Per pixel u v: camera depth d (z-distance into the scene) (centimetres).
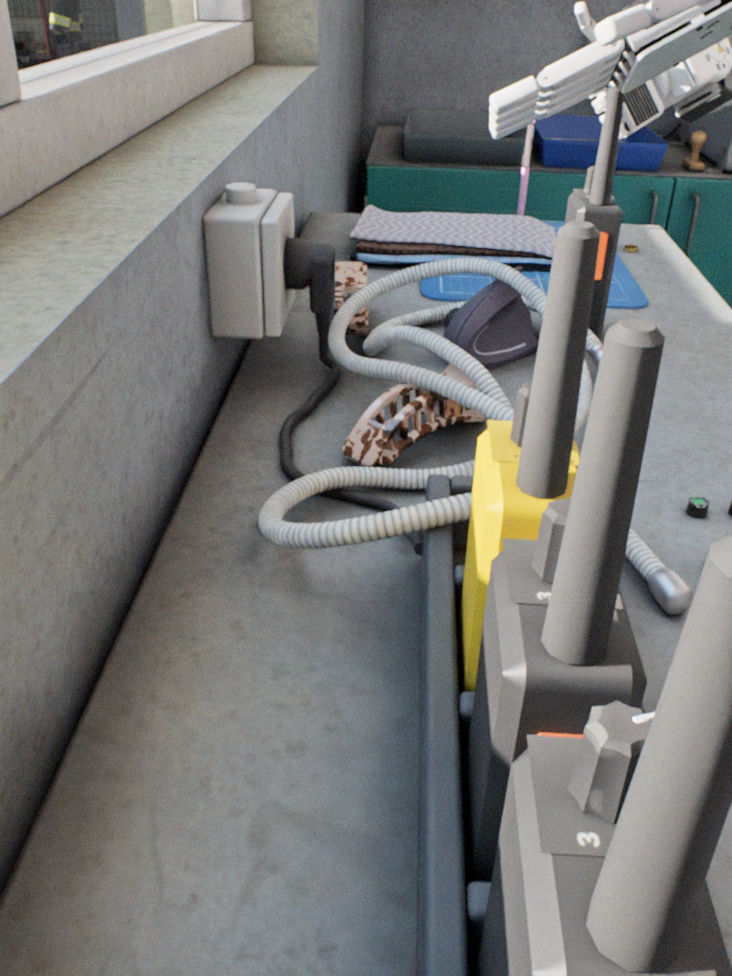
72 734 38.7
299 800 33.5
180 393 54.5
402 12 201.2
